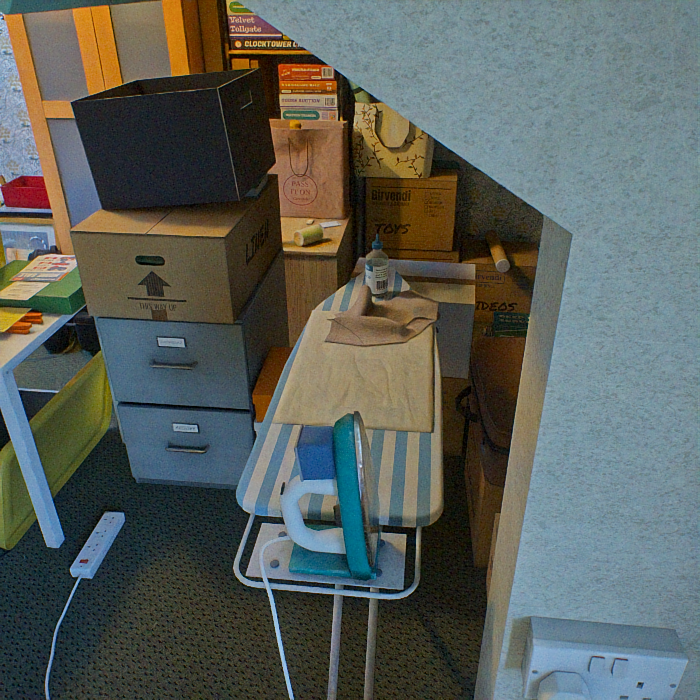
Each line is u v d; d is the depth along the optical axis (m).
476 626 1.861
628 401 0.534
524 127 0.437
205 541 2.145
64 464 2.370
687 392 0.523
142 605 1.929
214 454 2.255
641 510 0.589
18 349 1.806
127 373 2.123
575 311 0.499
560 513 0.601
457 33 0.414
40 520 2.049
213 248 1.834
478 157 0.450
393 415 1.307
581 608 0.660
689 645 0.669
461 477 2.411
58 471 2.336
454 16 0.409
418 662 1.765
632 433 0.549
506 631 0.690
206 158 1.900
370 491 0.941
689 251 0.466
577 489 0.585
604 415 0.543
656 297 0.486
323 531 1.006
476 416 1.938
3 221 3.413
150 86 2.265
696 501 0.577
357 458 0.883
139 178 1.960
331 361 1.491
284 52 2.952
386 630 1.851
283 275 2.532
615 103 0.424
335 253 2.753
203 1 2.906
